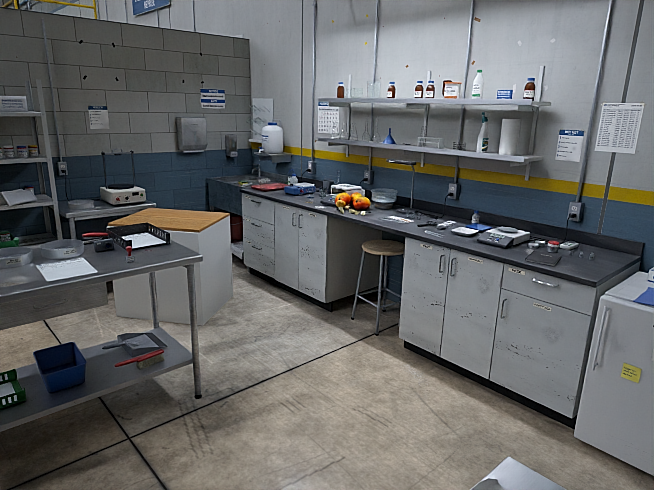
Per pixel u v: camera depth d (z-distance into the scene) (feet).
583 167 9.614
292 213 13.611
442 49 11.638
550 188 10.261
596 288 7.791
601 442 7.954
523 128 10.479
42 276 7.336
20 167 13.603
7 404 7.621
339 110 14.628
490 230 10.003
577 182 9.831
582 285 7.948
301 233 13.453
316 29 14.782
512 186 10.892
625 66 8.859
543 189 10.376
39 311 7.062
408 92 12.602
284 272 14.415
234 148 17.722
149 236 9.597
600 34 9.074
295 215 13.521
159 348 9.546
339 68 14.329
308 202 13.485
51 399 7.855
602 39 9.063
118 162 15.366
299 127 16.189
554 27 9.660
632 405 7.495
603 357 7.700
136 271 7.802
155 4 22.268
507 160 9.863
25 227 14.018
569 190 9.975
